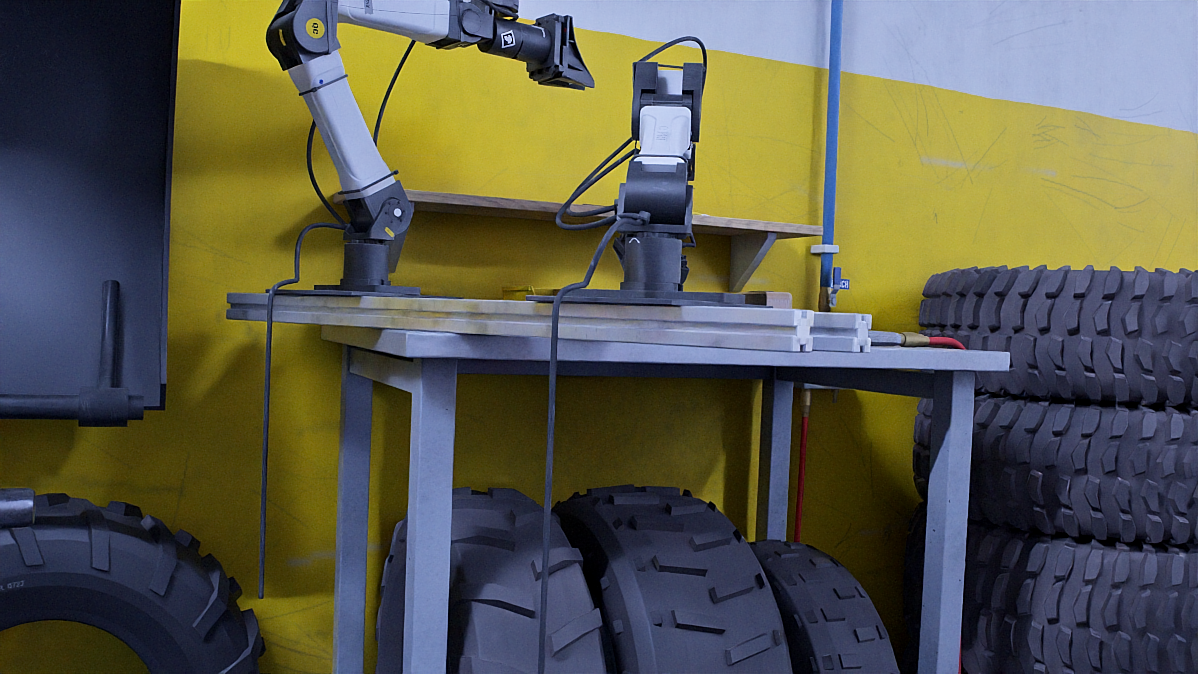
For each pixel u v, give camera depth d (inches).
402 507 74.34
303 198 70.89
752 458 85.72
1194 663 70.11
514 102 76.59
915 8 90.80
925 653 64.92
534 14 76.96
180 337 68.07
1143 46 102.27
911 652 84.08
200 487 68.88
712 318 40.38
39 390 57.83
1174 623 69.85
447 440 51.12
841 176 88.25
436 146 74.41
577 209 72.07
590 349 52.25
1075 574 71.17
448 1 60.01
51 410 53.20
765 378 81.79
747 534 85.79
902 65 90.43
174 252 67.74
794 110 86.18
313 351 71.51
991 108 94.59
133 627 58.82
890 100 90.03
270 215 70.07
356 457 68.81
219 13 68.28
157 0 63.46
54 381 58.59
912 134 91.09
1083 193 99.54
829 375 75.34
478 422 76.36
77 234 63.79
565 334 45.08
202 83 68.03
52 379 58.65
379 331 53.85
